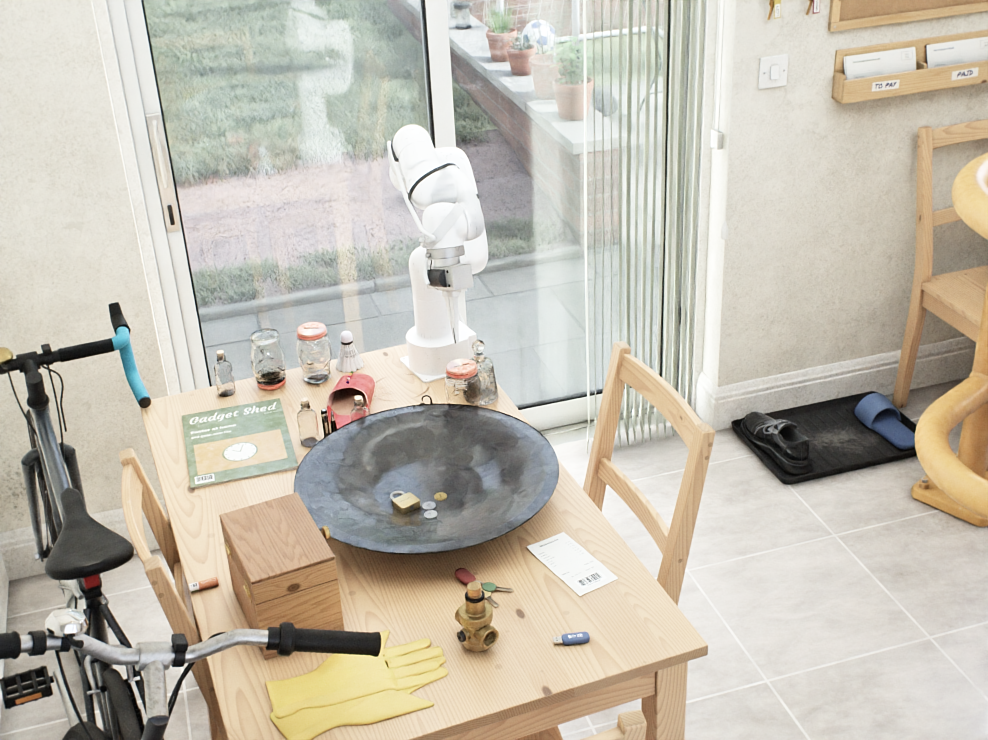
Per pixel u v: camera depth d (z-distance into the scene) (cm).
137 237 307.8
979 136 363.5
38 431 248.0
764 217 359.2
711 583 323.0
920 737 273.5
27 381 246.5
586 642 195.3
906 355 383.4
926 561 326.6
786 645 301.2
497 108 595.0
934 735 273.8
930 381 404.6
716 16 338.1
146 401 264.8
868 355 394.2
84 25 282.0
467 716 183.0
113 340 261.1
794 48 337.2
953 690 285.4
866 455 370.7
